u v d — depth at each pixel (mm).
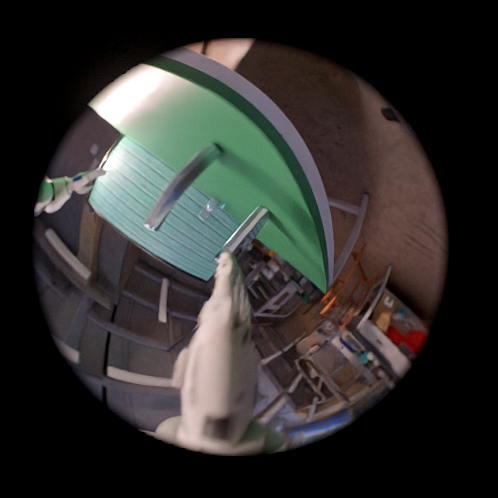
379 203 279
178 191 102
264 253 1563
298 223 143
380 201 261
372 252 587
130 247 1710
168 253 845
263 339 5137
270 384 1693
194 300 5022
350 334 422
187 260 949
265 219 202
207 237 938
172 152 213
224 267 87
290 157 65
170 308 3262
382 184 177
